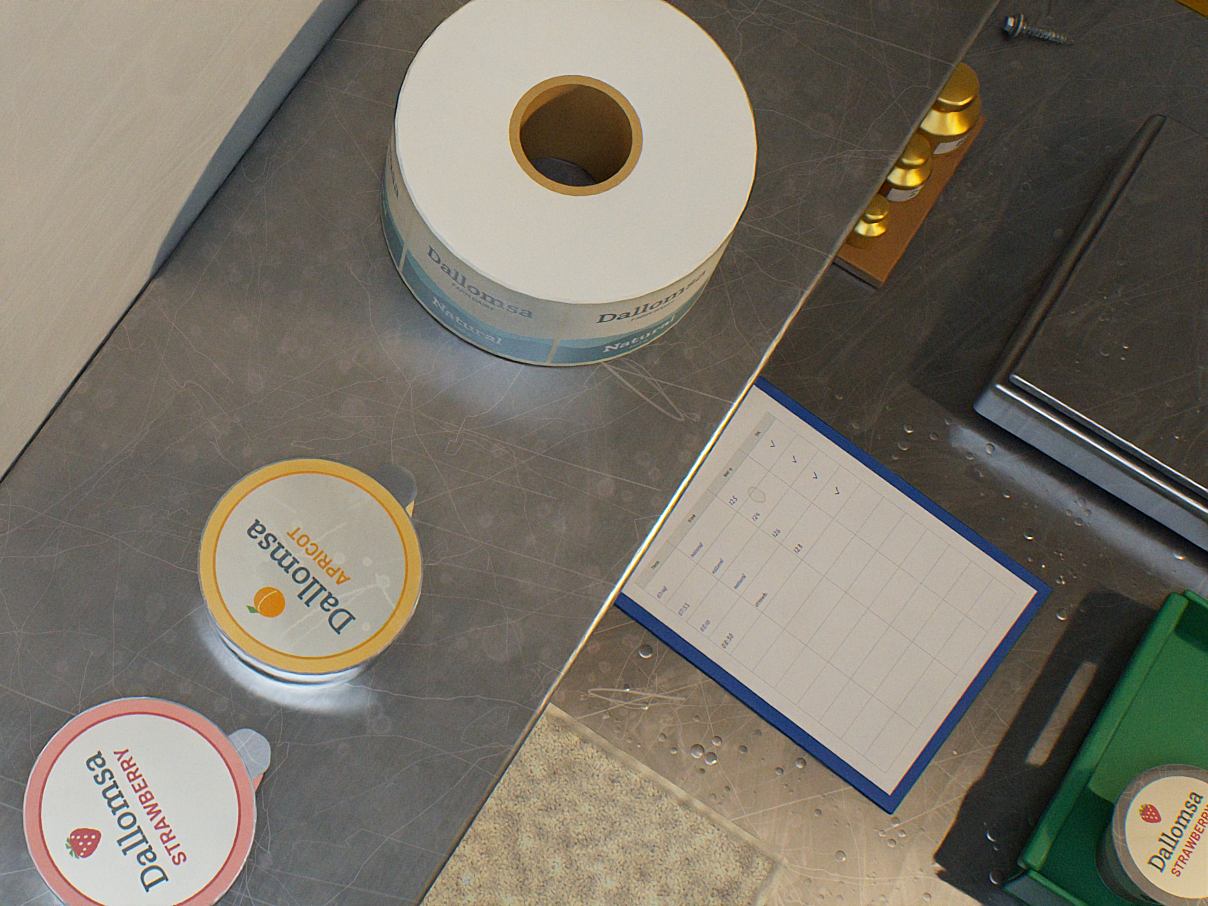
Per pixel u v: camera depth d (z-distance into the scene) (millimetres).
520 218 927
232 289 985
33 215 807
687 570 1540
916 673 1519
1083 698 1519
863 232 1589
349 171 1003
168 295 984
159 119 874
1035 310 1555
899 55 1023
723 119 942
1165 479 1515
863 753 1502
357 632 906
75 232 861
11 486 956
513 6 958
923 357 1594
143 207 921
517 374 974
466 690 930
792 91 1017
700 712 1513
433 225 926
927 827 1491
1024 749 1507
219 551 916
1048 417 1529
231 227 994
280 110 1013
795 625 1529
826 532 1549
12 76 714
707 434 966
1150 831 1407
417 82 946
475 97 944
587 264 921
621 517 954
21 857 907
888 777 1497
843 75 1020
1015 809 1495
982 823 1492
